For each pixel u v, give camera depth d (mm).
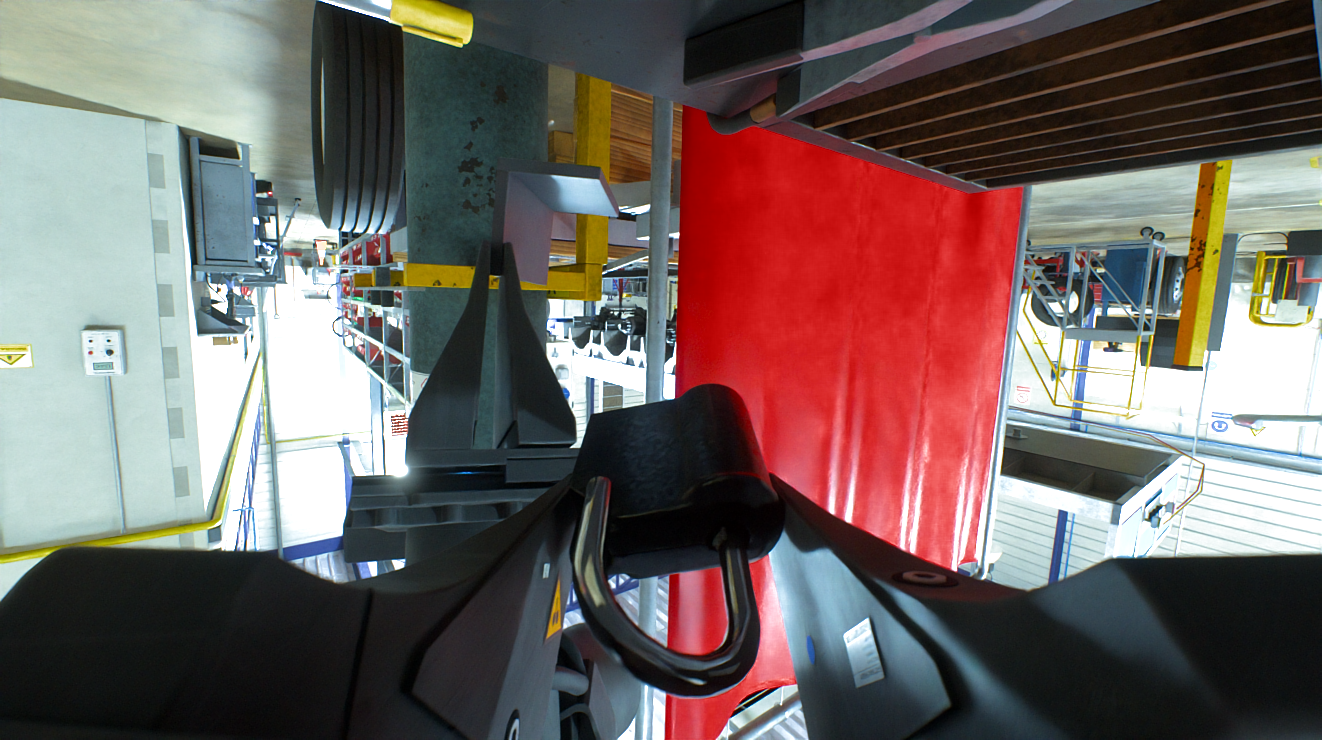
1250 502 8985
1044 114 401
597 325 11087
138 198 3101
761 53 273
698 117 831
